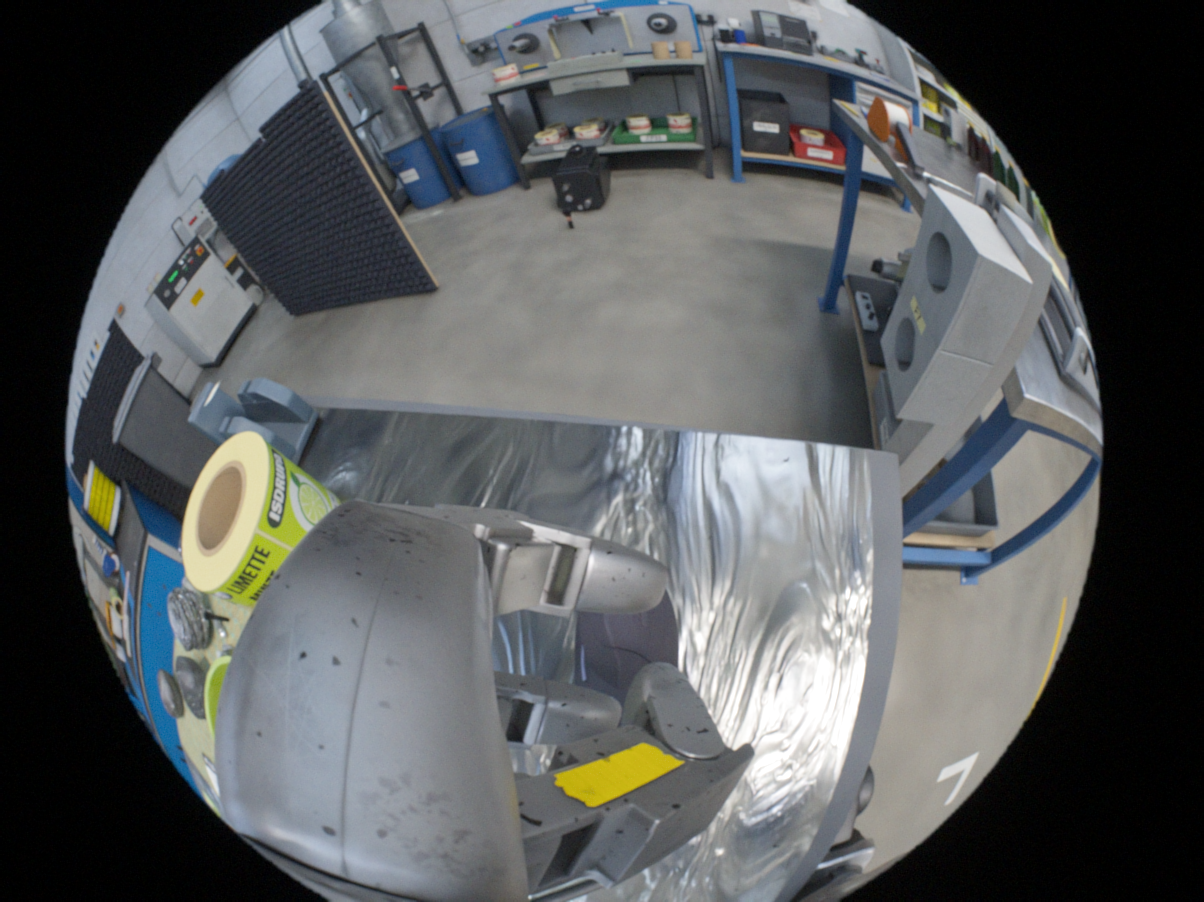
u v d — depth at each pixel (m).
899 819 0.454
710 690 0.209
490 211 2.321
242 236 1.664
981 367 0.160
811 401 1.197
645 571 0.127
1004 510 0.813
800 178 1.872
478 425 0.344
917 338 0.196
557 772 0.051
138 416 1.094
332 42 1.134
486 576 0.074
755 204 1.785
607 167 1.947
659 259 1.684
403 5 1.233
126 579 0.733
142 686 0.519
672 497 0.276
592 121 2.072
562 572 0.127
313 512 0.283
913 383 0.205
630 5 1.234
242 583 0.213
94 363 1.180
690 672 0.218
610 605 0.123
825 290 1.322
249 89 1.501
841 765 0.159
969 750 0.464
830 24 0.895
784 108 1.445
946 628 0.746
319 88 0.855
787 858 0.129
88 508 0.637
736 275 1.539
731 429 1.220
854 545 0.227
